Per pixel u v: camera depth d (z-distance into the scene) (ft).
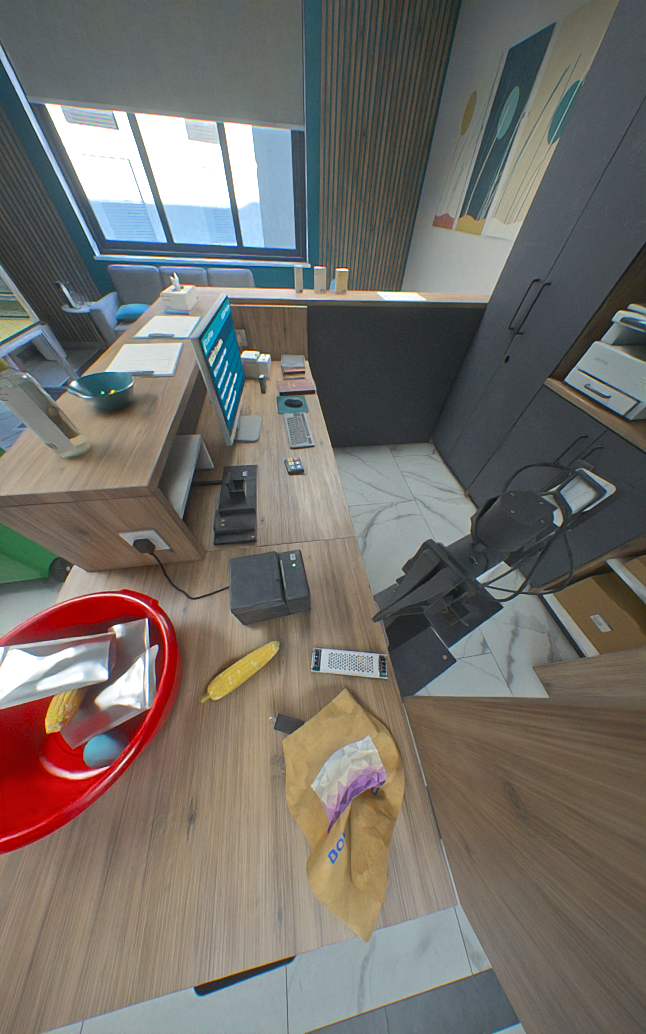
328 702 1.803
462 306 5.260
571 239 3.708
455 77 7.238
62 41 6.529
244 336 5.024
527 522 0.834
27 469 1.659
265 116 7.761
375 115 7.923
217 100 7.450
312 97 7.547
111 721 1.519
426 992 2.440
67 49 6.613
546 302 4.135
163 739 1.644
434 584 0.910
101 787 1.189
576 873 0.469
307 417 4.135
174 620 2.099
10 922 1.216
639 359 3.237
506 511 0.860
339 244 10.080
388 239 10.154
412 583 0.977
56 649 1.572
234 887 1.305
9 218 8.452
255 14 6.607
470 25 6.585
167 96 7.295
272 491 3.066
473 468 6.172
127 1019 2.298
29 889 1.275
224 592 2.265
